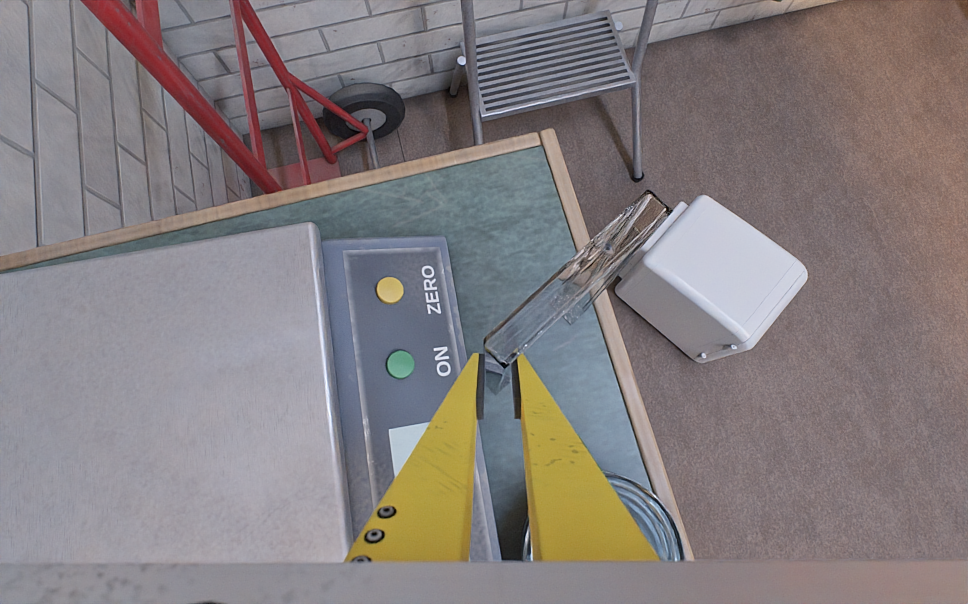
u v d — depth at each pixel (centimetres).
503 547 30.6
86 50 77.5
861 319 125.3
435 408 29.7
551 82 115.8
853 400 120.5
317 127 119.6
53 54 69.8
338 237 35.5
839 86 141.7
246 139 138.1
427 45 124.3
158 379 27.0
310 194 36.3
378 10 110.8
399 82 134.3
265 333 27.6
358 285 30.3
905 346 123.7
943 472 116.5
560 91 115.0
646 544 8.6
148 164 87.0
